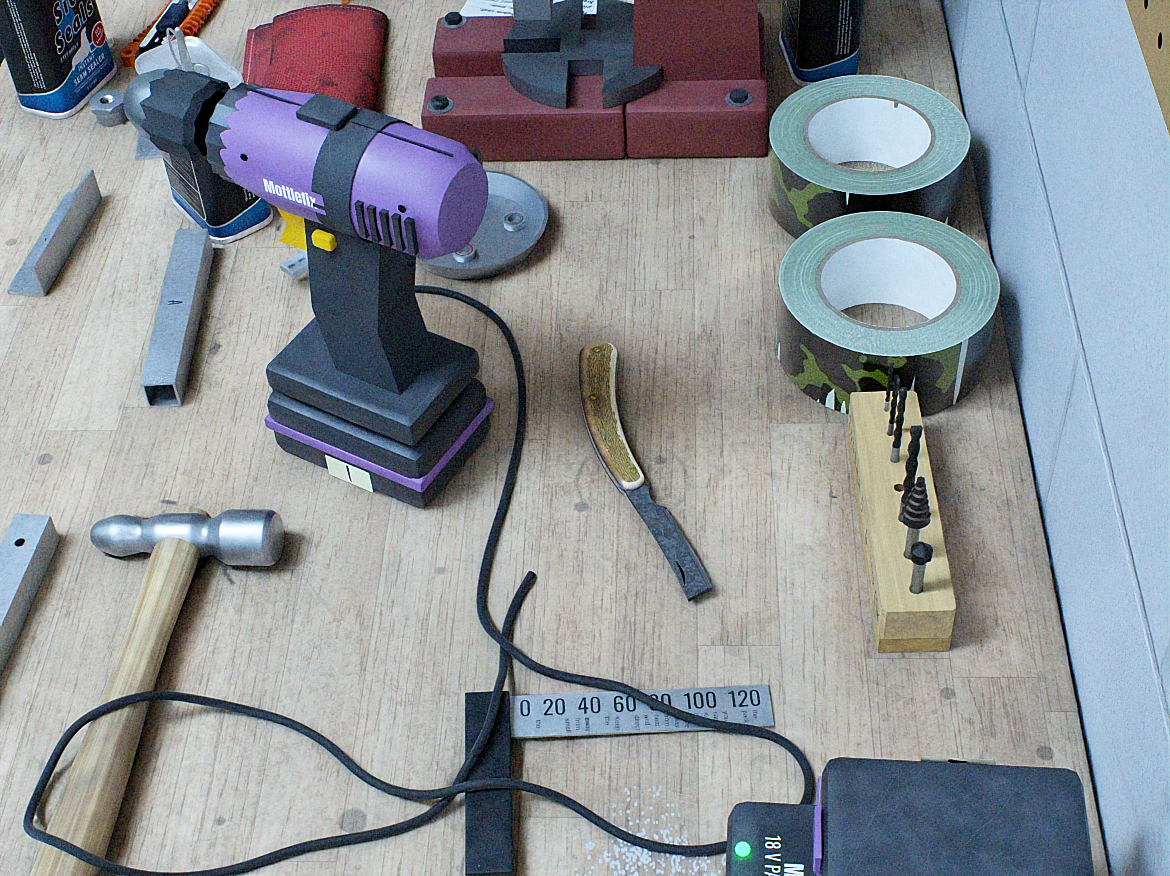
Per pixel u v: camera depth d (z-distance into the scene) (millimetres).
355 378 919
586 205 1119
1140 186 728
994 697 840
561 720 836
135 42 1259
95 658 883
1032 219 955
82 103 1222
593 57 1143
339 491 955
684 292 1056
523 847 795
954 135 1066
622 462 944
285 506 949
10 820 818
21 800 826
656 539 911
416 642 880
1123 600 759
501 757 815
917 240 1002
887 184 1036
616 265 1076
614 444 954
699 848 784
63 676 876
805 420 975
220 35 1279
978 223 1087
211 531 906
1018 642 862
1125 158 752
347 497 952
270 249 1104
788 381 998
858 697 843
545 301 1056
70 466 978
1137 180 732
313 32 1229
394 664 871
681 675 858
